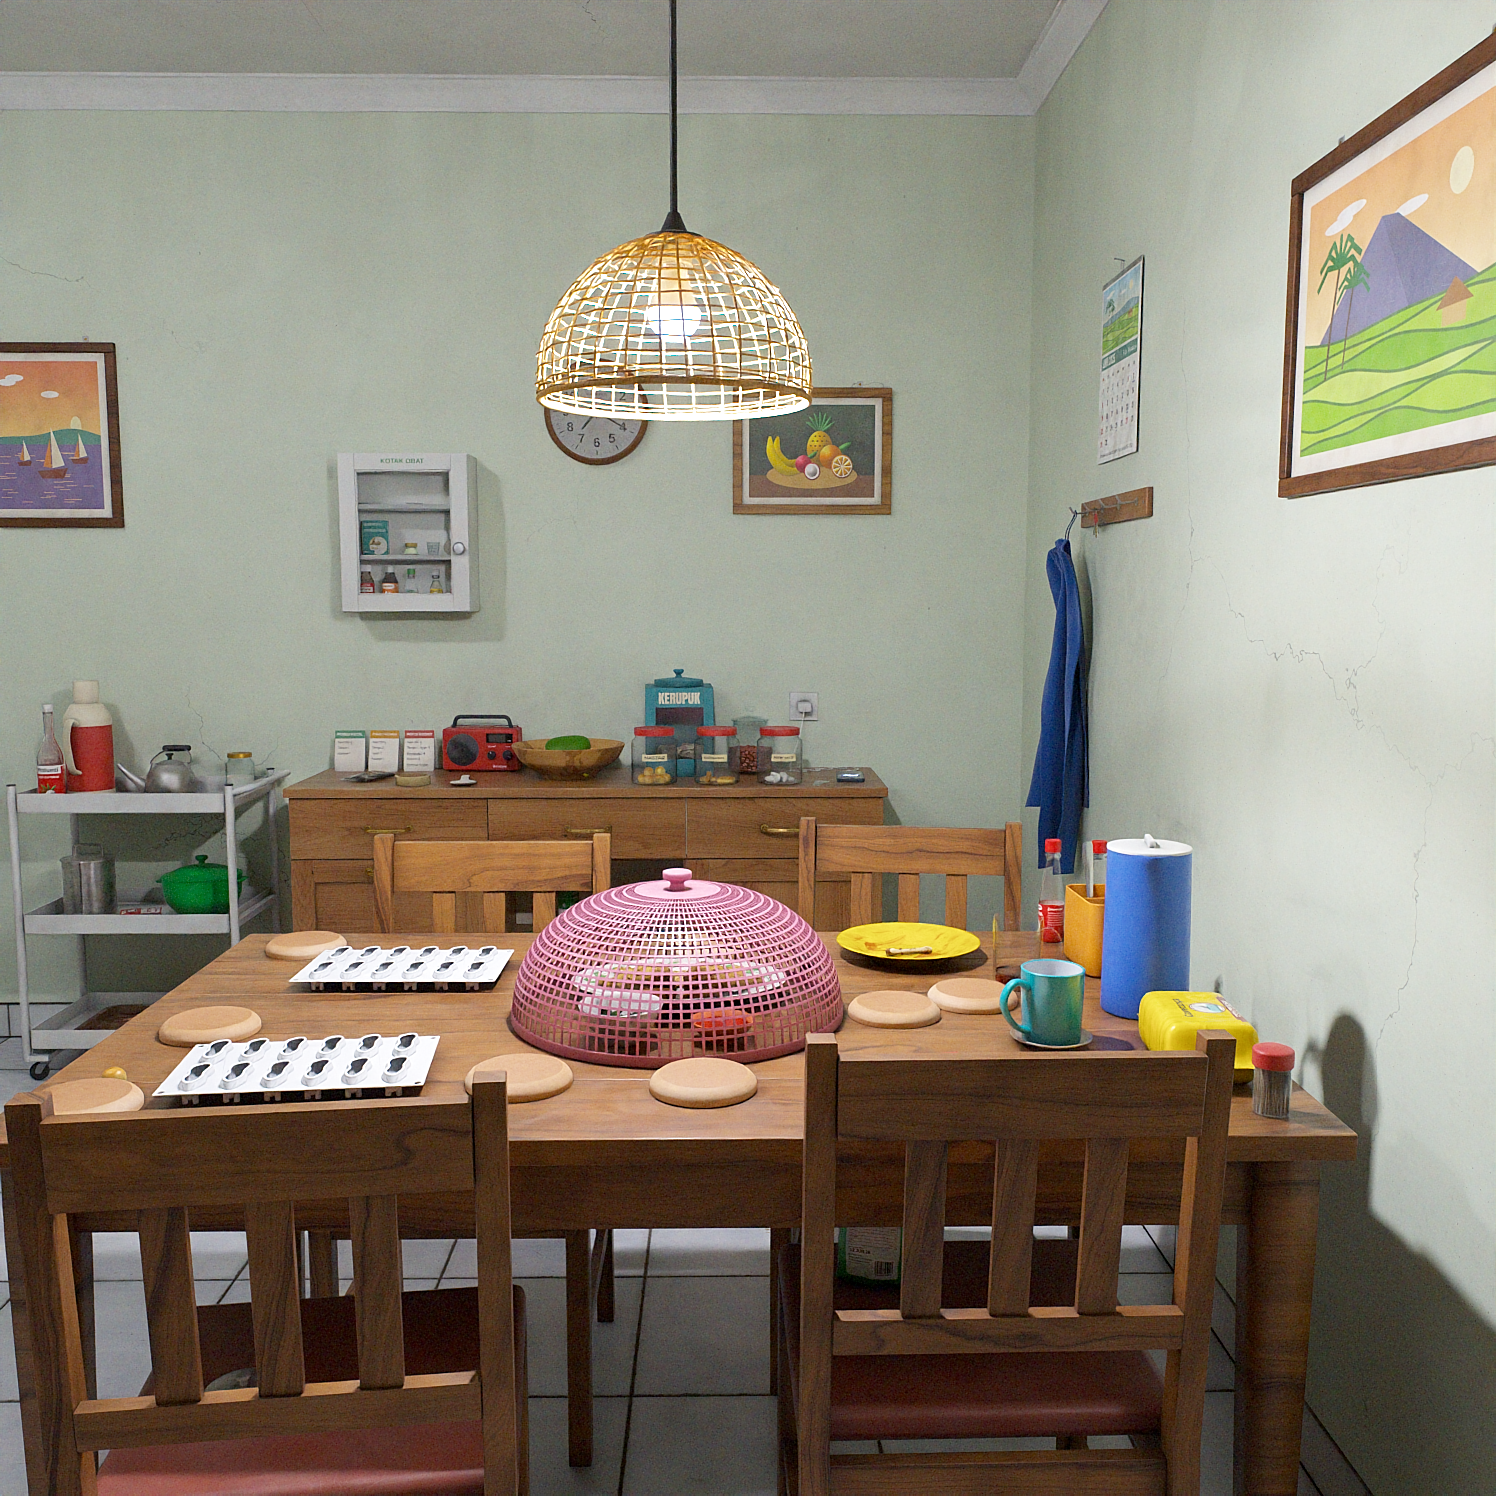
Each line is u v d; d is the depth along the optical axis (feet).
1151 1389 4.918
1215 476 8.061
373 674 13.161
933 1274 4.509
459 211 12.690
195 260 12.703
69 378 12.779
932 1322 4.539
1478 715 5.253
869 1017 6.054
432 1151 3.965
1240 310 7.667
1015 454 13.020
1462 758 5.367
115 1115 3.846
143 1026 6.041
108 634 13.079
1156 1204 5.021
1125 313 9.778
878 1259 5.597
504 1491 4.280
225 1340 5.239
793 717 13.236
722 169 12.684
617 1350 7.923
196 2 10.822
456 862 8.041
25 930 12.071
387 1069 5.247
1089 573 10.845
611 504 13.014
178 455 12.900
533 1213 4.988
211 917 12.080
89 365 12.769
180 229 12.670
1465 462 5.233
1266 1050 4.978
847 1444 7.047
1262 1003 7.367
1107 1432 4.838
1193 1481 4.695
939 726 13.303
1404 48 5.816
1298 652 6.899
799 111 12.608
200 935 13.423
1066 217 11.556
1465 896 5.347
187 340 12.783
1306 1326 5.016
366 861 11.912
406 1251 9.115
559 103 12.537
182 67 12.159
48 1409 4.009
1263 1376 5.039
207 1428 4.083
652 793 11.843
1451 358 5.393
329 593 13.068
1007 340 12.899
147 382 12.821
